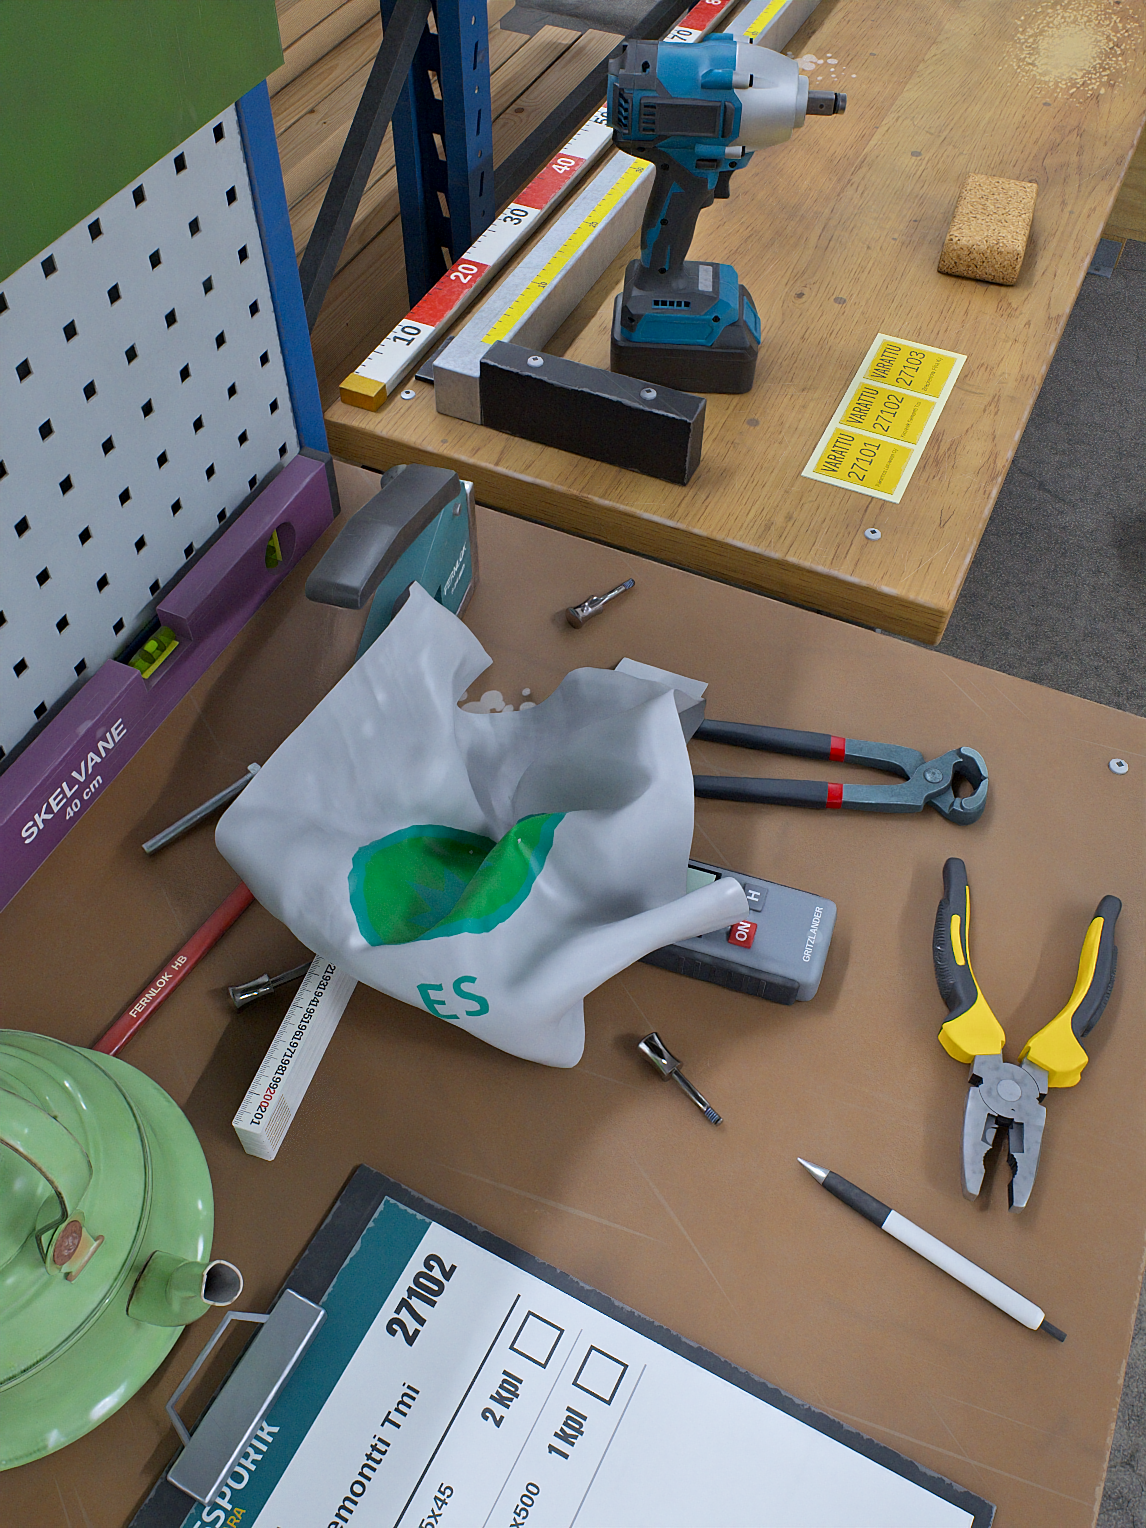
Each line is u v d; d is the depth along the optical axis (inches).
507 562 36.79
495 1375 23.70
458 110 60.28
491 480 39.67
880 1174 26.17
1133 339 103.93
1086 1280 24.94
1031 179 49.71
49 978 28.71
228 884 30.22
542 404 38.77
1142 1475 54.79
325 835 27.93
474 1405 23.39
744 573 38.04
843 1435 23.15
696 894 25.86
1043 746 32.89
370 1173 25.97
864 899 30.10
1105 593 86.55
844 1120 26.85
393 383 41.32
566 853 27.32
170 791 31.84
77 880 30.26
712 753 32.67
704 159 36.44
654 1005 28.41
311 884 26.72
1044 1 59.24
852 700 33.77
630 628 35.27
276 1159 26.27
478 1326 24.21
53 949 29.15
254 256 33.00
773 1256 25.17
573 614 34.80
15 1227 20.95
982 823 31.43
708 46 34.72
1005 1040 27.97
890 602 36.50
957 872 29.71
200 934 29.10
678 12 84.03
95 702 30.85
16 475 27.96
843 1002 28.49
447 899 28.32
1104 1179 26.14
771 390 41.66
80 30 21.75
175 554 34.20
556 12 139.10
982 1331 24.36
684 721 30.79
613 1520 22.31
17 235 22.18
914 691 33.97
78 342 28.32
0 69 20.55
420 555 31.32
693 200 37.42
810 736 32.33
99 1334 22.40
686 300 39.48
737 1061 27.63
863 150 50.96
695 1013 28.30
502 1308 24.41
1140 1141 26.62
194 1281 20.85
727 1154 26.40
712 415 40.87
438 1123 26.75
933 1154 26.43
